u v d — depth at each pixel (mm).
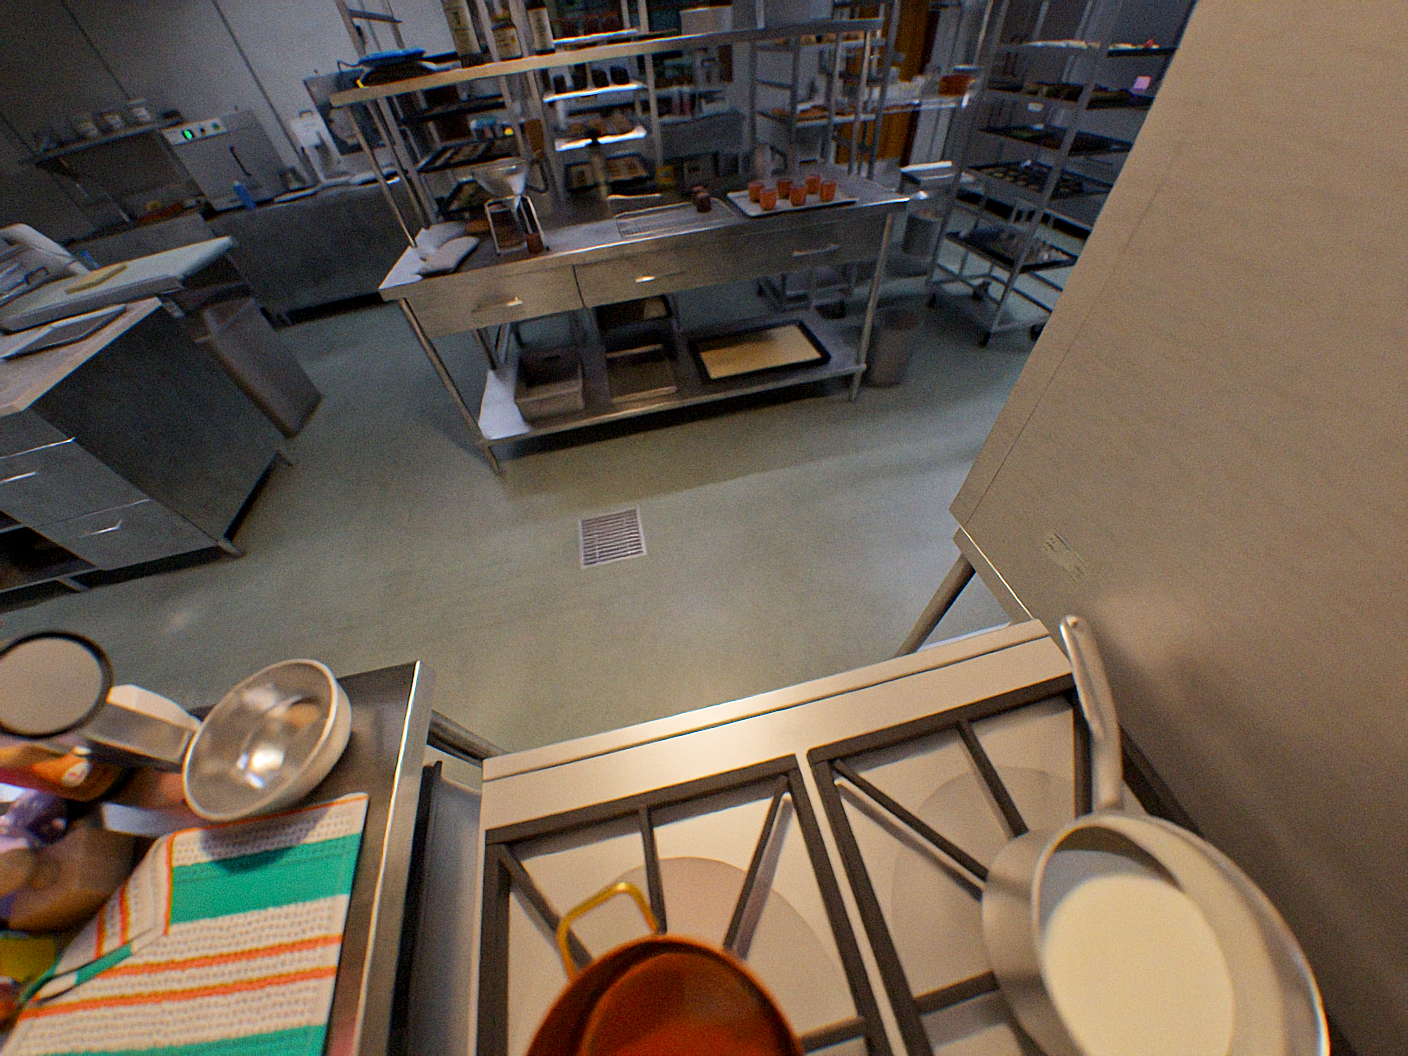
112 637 1571
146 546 1590
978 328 2484
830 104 1702
